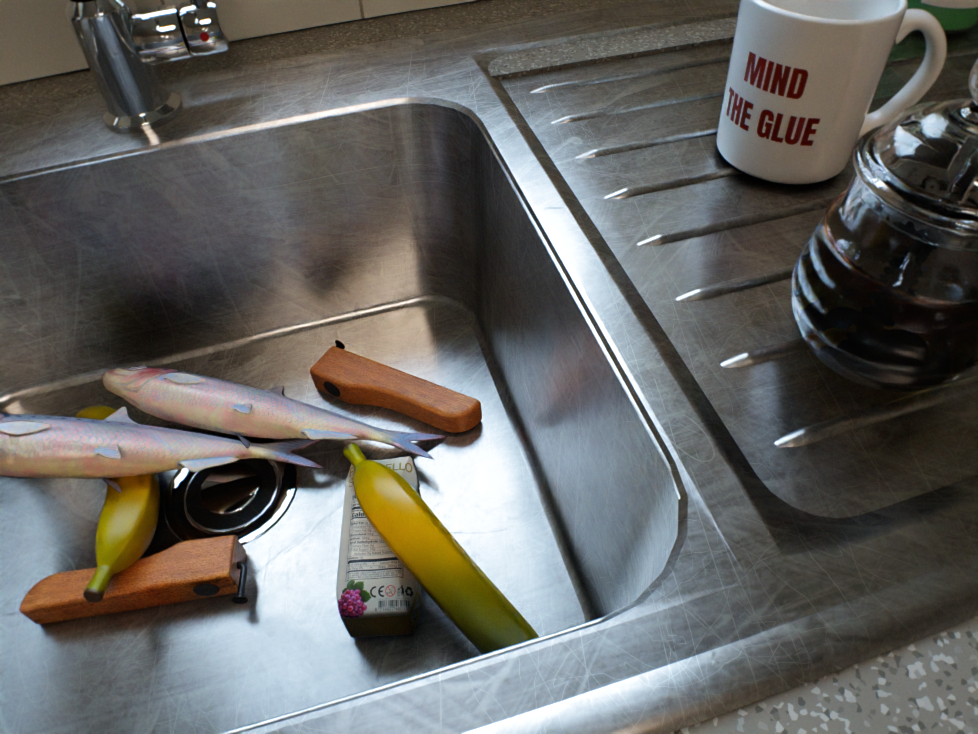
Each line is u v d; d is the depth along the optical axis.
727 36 0.522
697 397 0.288
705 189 0.395
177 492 0.466
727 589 0.230
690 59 0.506
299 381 0.530
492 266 0.481
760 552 0.239
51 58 0.519
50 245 0.464
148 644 0.397
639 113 0.455
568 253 0.351
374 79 0.489
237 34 0.548
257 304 0.544
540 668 0.216
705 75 0.488
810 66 0.336
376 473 0.389
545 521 0.442
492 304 0.504
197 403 0.457
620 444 0.310
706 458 0.266
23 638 0.401
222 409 0.456
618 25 0.536
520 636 0.354
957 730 0.199
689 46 0.517
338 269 0.544
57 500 0.466
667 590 0.231
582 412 0.353
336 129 0.469
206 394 0.459
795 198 0.386
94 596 0.371
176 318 0.531
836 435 0.278
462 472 0.470
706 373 0.302
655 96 0.470
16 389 0.529
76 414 0.490
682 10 0.552
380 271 0.556
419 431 0.494
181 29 0.431
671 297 0.336
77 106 0.485
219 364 0.546
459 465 0.473
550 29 0.535
